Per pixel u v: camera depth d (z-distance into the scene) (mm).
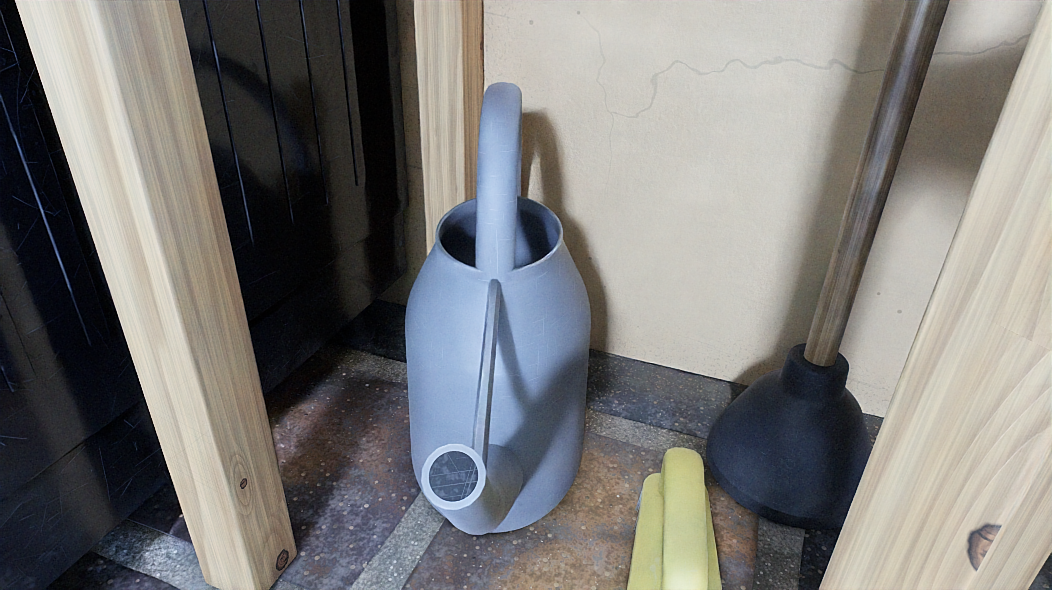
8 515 362
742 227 604
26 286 342
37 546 382
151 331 352
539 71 604
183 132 319
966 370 195
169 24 300
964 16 475
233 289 372
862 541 244
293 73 495
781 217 587
